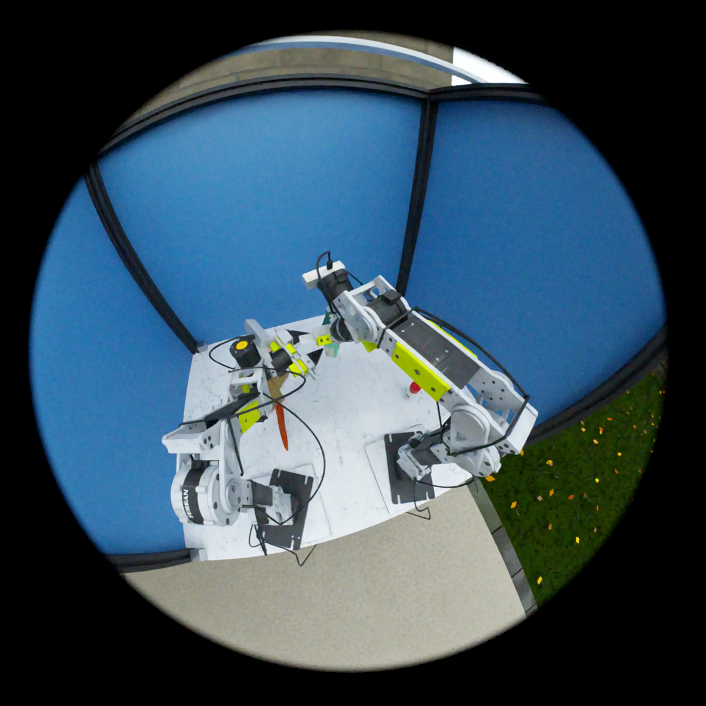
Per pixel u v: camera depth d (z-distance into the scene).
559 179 0.227
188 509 0.168
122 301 0.439
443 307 0.758
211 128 0.321
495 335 0.550
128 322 0.461
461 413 0.199
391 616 0.691
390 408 0.690
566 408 0.348
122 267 0.438
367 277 0.910
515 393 0.201
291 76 0.260
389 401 0.707
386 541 1.022
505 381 0.207
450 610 0.665
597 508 0.877
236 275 0.695
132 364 0.455
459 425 0.211
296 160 0.477
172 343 0.697
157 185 0.366
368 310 0.268
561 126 0.148
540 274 0.363
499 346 0.545
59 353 0.203
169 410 0.583
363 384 0.752
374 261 0.855
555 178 0.234
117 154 0.227
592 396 0.266
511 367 0.516
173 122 0.256
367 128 0.448
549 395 0.403
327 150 0.478
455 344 0.246
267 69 0.273
